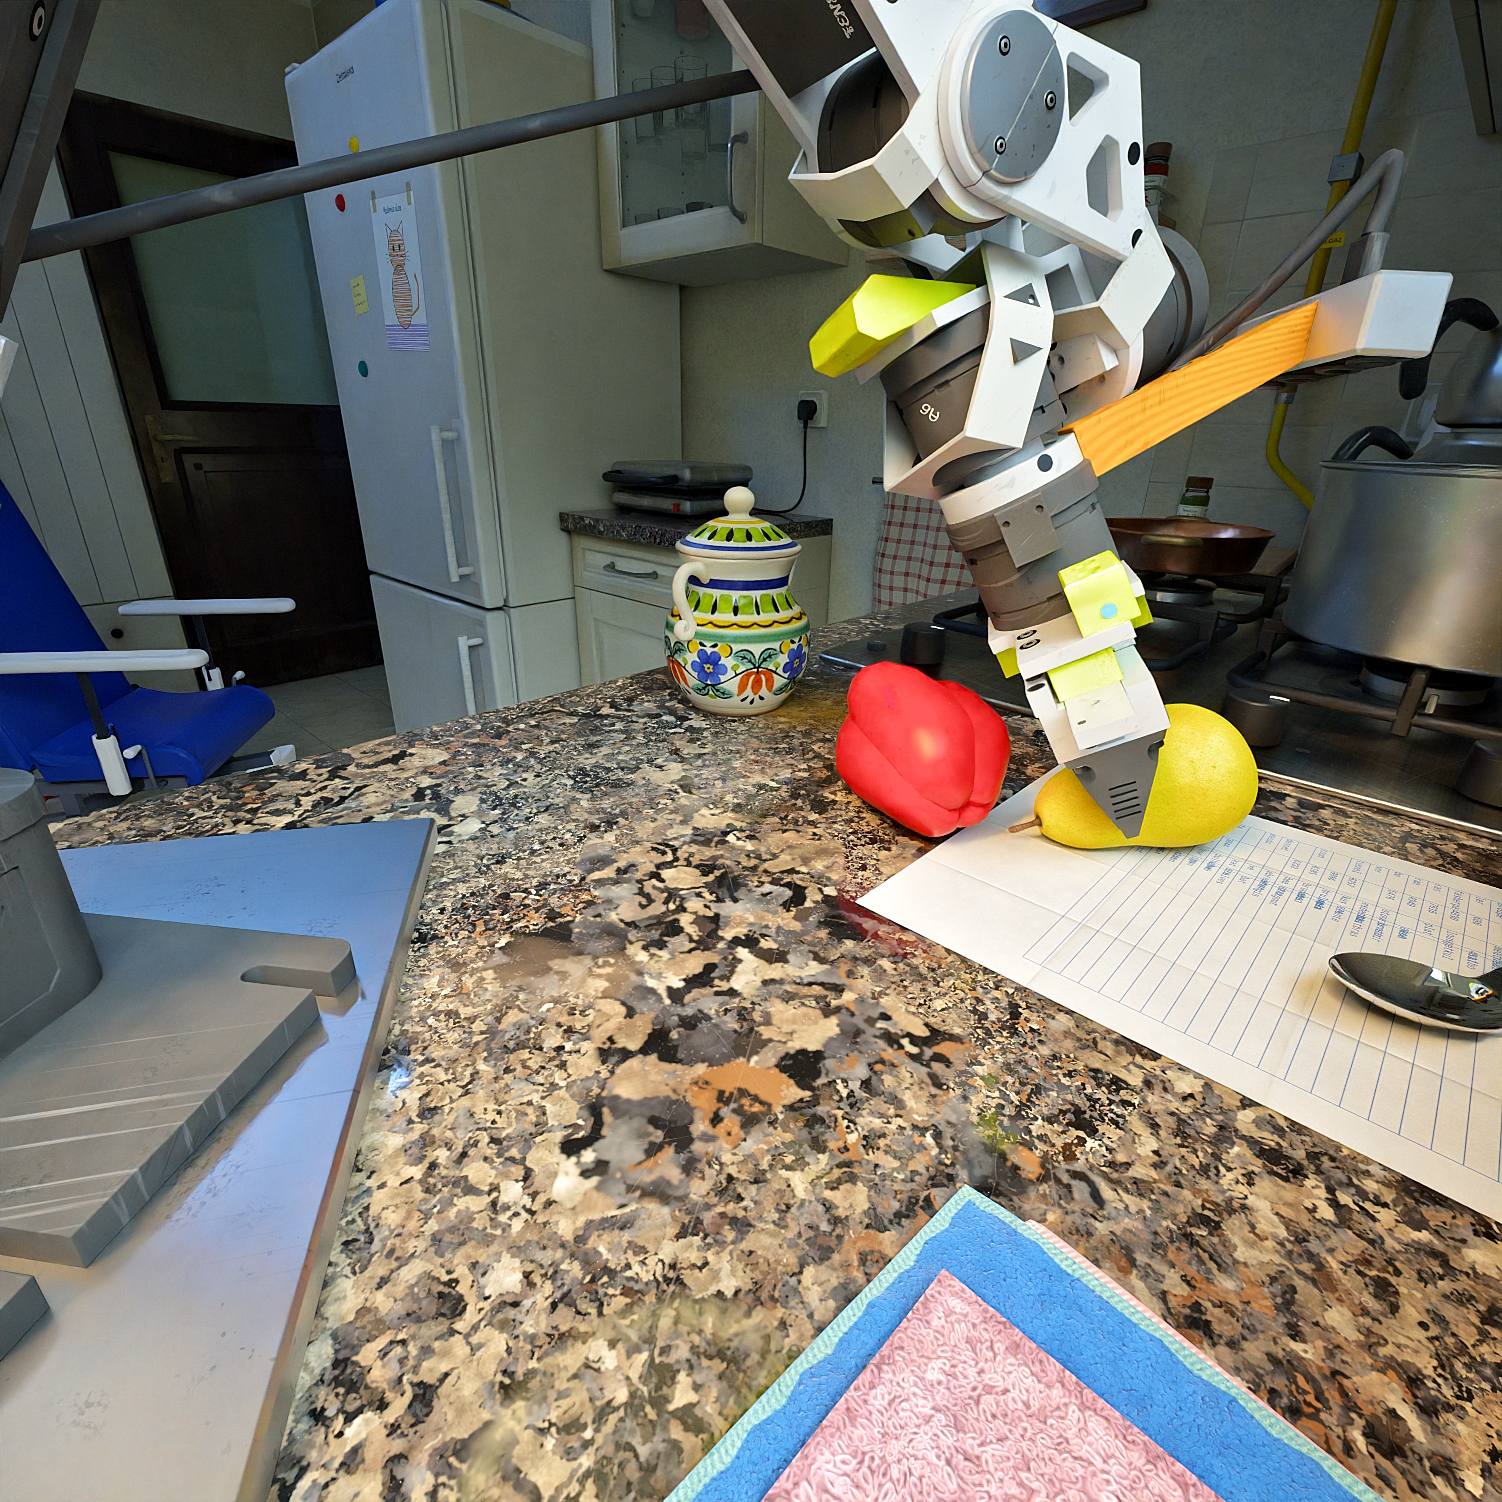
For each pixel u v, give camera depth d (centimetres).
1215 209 125.9
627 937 29.6
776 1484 13.6
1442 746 48.3
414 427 187.5
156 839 35.6
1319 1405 15.8
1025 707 53.6
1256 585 81.5
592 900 31.9
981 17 22.4
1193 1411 15.2
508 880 33.1
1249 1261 18.5
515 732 48.7
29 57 17.0
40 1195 17.0
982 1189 20.1
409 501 199.9
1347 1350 16.8
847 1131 21.7
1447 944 30.2
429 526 196.1
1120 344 30.2
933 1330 16.1
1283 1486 14.1
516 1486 14.3
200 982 23.5
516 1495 14.2
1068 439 30.2
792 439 195.8
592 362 189.3
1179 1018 26.0
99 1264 16.7
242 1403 14.4
